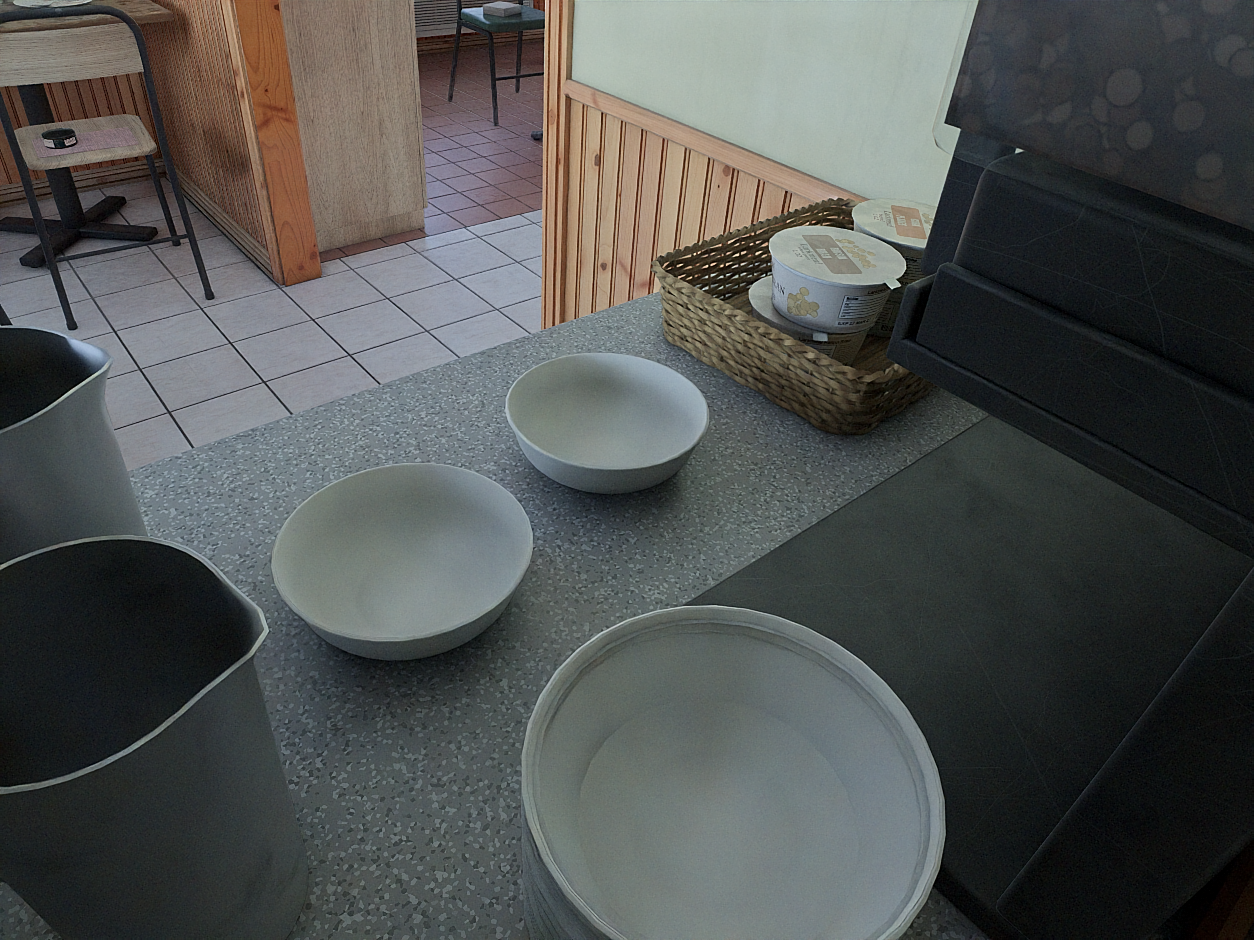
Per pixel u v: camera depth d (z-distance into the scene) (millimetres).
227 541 527
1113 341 261
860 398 631
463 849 385
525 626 491
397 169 2922
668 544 554
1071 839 310
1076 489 600
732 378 718
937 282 299
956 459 618
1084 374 270
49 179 2729
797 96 962
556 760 301
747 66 1000
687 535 563
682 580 530
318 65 2565
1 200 3009
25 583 283
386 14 2617
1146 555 549
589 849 294
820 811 315
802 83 950
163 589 305
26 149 2266
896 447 659
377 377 2312
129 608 310
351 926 354
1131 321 261
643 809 314
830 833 308
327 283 2719
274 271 2678
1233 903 334
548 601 508
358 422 634
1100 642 486
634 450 623
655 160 1181
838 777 322
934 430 681
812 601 496
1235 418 240
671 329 748
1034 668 467
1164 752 268
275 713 433
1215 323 243
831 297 656
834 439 661
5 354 399
